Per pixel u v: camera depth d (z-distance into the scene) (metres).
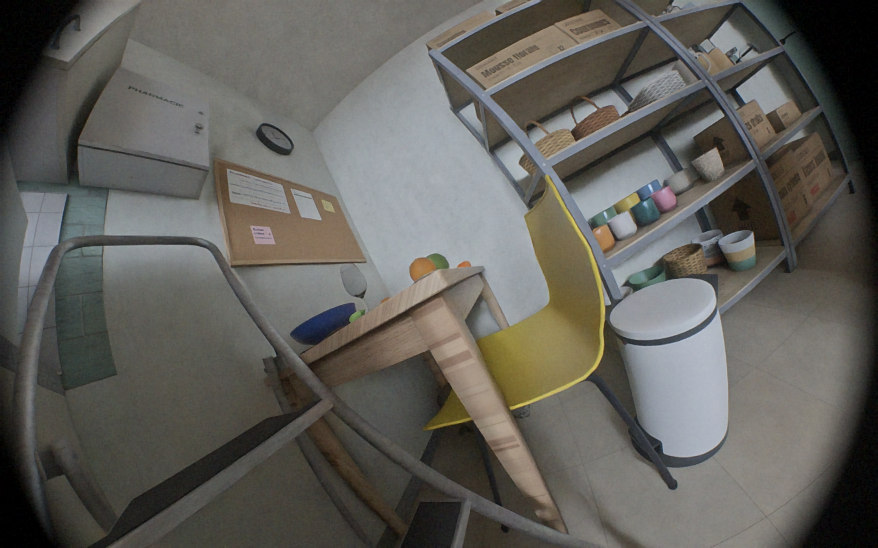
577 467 0.431
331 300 0.860
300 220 0.881
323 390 0.273
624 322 0.362
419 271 0.349
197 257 0.413
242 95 0.777
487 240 1.090
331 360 0.381
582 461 0.439
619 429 0.448
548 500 0.255
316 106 1.219
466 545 0.357
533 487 0.261
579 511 0.305
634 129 0.561
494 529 0.376
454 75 0.609
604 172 0.813
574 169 0.814
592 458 0.426
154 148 0.241
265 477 0.318
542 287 1.021
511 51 0.534
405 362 1.097
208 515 0.173
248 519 0.226
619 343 0.388
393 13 0.756
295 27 0.602
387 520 0.424
